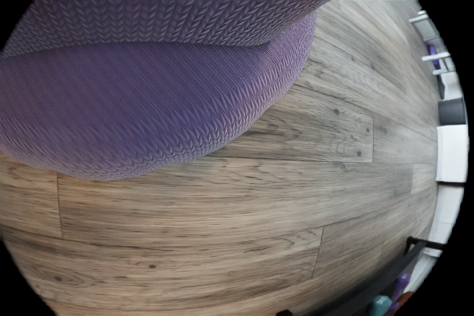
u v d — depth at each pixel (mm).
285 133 410
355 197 504
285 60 194
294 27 199
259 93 188
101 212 284
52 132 120
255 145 385
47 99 115
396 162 620
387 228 610
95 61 129
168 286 317
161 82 149
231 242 366
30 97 108
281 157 406
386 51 641
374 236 567
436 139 984
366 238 543
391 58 657
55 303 221
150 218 314
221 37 152
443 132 933
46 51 112
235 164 369
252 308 381
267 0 102
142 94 144
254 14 119
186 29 134
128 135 145
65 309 228
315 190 441
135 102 142
